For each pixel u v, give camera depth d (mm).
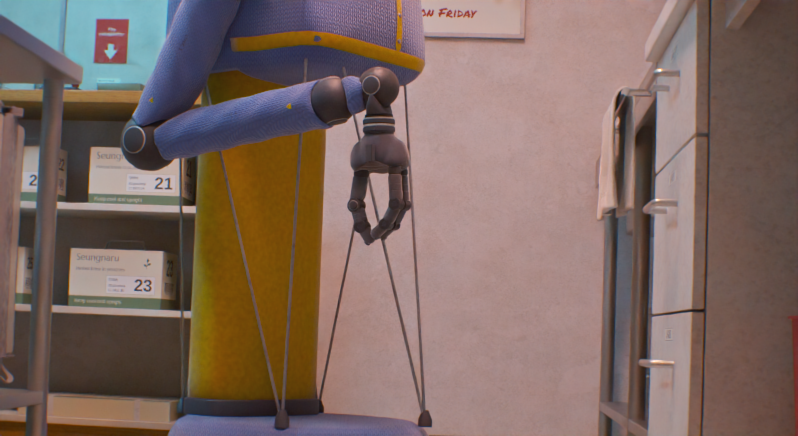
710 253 1931
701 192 1940
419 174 4104
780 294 1920
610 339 3911
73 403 3832
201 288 2909
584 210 4061
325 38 2763
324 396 4075
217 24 2801
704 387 1918
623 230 4048
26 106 3944
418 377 4059
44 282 2709
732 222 1932
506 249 4069
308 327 3058
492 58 4114
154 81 2828
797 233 1924
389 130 2643
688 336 1948
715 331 1922
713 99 1947
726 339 1920
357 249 4100
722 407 1914
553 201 4069
